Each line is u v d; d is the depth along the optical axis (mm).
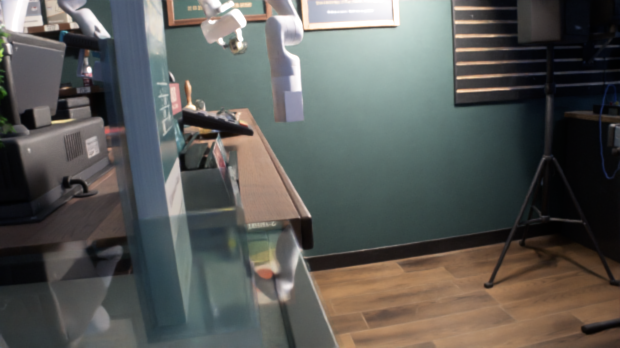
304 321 256
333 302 2125
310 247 435
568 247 2480
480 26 2353
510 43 2399
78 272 379
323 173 2399
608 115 2214
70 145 606
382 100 2369
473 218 2601
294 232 429
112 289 411
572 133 2493
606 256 2297
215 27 1727
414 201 2516
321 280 2373
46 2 1920
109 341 421
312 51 2261
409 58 2346
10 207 467
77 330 414
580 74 2509
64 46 680
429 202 2532
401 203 2505
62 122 693
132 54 207
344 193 2440
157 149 218
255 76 2242
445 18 2333
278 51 1322
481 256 2491
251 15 2158
